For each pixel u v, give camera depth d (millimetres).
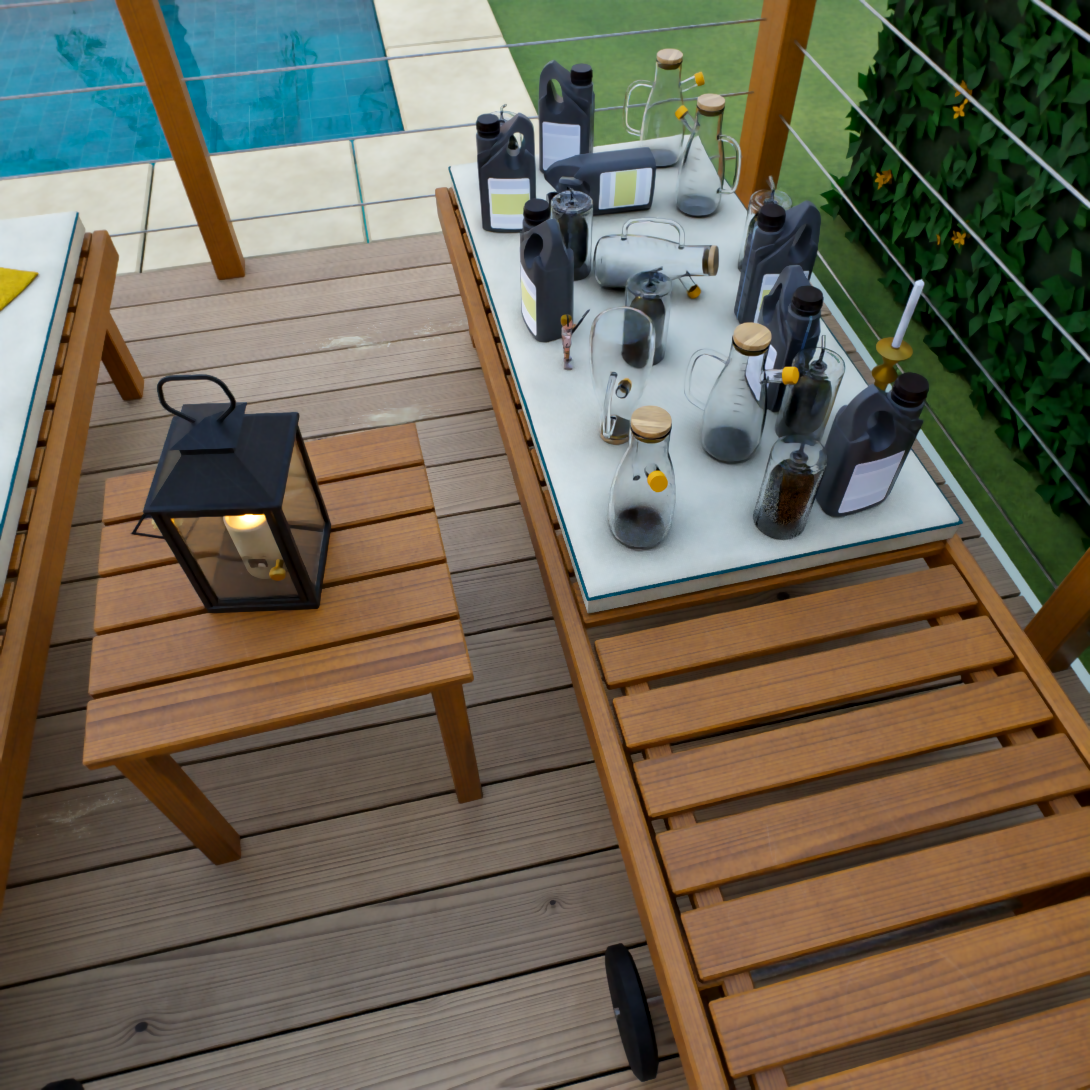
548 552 1275
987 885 978
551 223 1327
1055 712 1114
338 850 1325
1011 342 1861
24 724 1154
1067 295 1659
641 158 1641
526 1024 1178
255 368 2016
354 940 1246
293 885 1294
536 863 1313
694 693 1130
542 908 1271
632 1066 1086
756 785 1053
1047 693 1127
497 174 1591
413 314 2136
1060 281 1666
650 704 1121
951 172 1929
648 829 1091
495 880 1296
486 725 1452
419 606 1092
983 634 1183
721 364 1445
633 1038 1042
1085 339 1644
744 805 1364
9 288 1576
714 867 993
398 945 1241
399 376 1995
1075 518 1767
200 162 1988
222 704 1009
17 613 1216
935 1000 907
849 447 1134
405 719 1466
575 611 1211
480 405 1933
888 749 1080
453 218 1823
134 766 1025
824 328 1502
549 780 1392
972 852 1001
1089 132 1543
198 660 1046
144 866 1313
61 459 1405
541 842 1330
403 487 1216
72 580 1646
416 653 1050
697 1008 904
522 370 1439
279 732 1447
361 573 1125
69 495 1412
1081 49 1548
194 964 1227
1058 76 1609
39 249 1662
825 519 1233
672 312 1527
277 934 1251
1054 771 1061
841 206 2414
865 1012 900
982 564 1651
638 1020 1042
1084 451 1701
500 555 1673
